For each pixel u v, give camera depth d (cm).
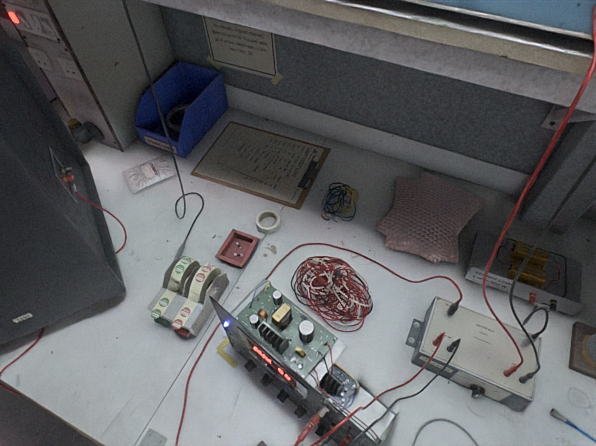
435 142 101.5
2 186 54.0
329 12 47.2
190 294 81.5
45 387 77.9
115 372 79.3
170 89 119.1
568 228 93.6
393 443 71.3
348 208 101.4
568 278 84.7
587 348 77.3
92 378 78.7
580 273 85.3
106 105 103.1
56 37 86.8
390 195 103.6
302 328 61.3
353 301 79.5
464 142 97.7
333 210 100.7
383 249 94.3
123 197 104.9
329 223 98.9
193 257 94.1
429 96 92.5
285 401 75.6
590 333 80.1
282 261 93.0
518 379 70.2
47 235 63.6
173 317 79.6
